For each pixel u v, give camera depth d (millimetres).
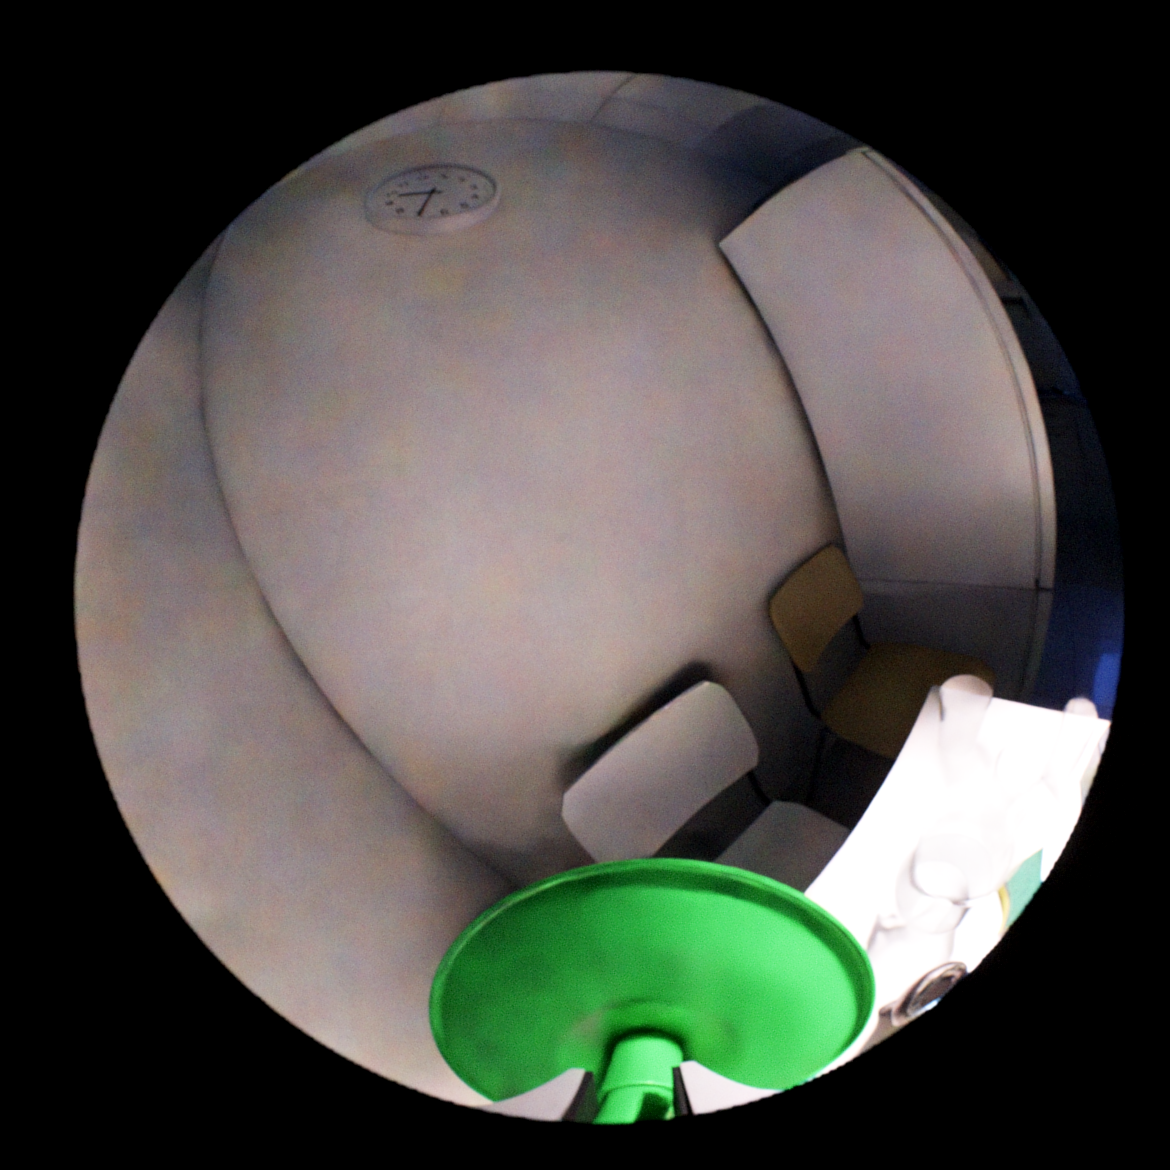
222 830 112
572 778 574
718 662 704
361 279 331
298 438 343
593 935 66
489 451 470
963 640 619
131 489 98
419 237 353
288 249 231
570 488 531
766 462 733
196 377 212
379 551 416
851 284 433
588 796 492
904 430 553
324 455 365
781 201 381
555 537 527
